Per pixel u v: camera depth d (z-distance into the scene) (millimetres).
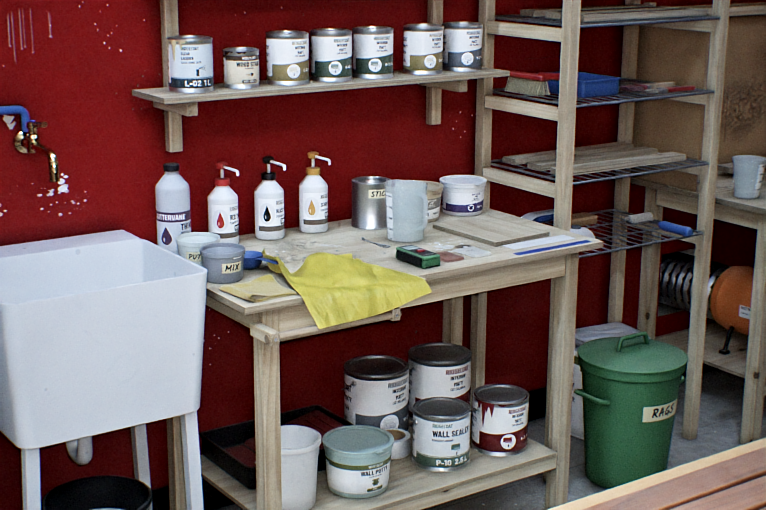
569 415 3563
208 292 2987
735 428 4268
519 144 4028
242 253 3032
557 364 3518
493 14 3785
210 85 3177
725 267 4428
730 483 1224
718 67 3855
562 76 3536
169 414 2946
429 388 3709
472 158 3931
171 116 3288
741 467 1258
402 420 3643
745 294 4255
